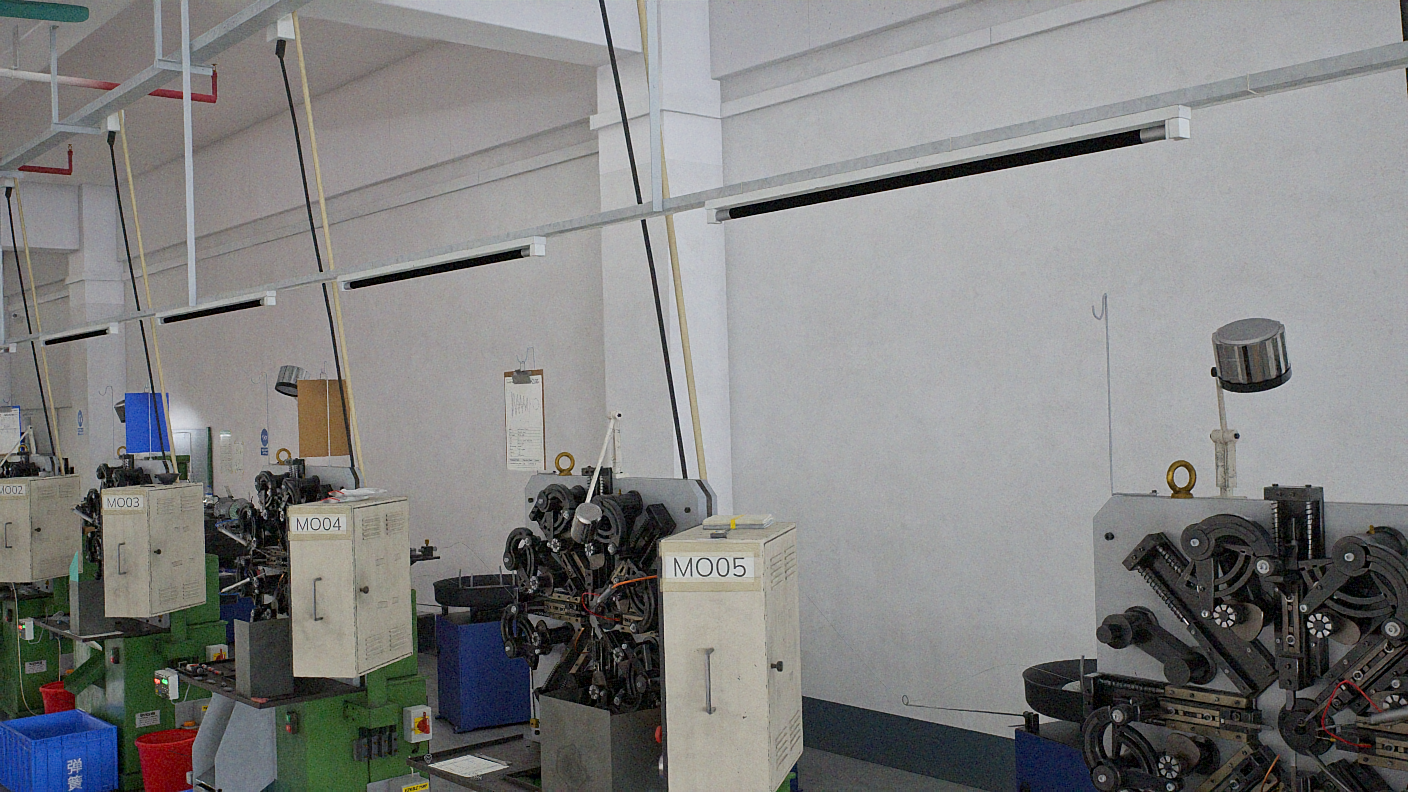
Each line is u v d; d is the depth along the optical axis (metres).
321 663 4.778
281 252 12.184
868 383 6.824
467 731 7.774
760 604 3.150
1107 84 5.757
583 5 7.246
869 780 6.532
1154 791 2.524
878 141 6.744
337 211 11.317
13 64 7.338
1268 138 5.226
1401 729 2.263
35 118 11.907
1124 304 5.714
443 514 10.072
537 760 4.062
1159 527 2.628
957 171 2.669
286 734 5.274
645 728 3.417
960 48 6.303
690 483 3.711
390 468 10.689
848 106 6.894
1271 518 2.457
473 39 7.142
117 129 6.986
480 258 4.028
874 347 6.789
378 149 10.599
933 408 6.508
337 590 4.763
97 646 6.981
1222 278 5.379
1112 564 2.709
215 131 12.668
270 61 10.230
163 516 6.469
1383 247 4.908
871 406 6.811
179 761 6.579
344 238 11.228
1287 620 2.387
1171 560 2.571
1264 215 5.244
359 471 5.343
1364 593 2.291
